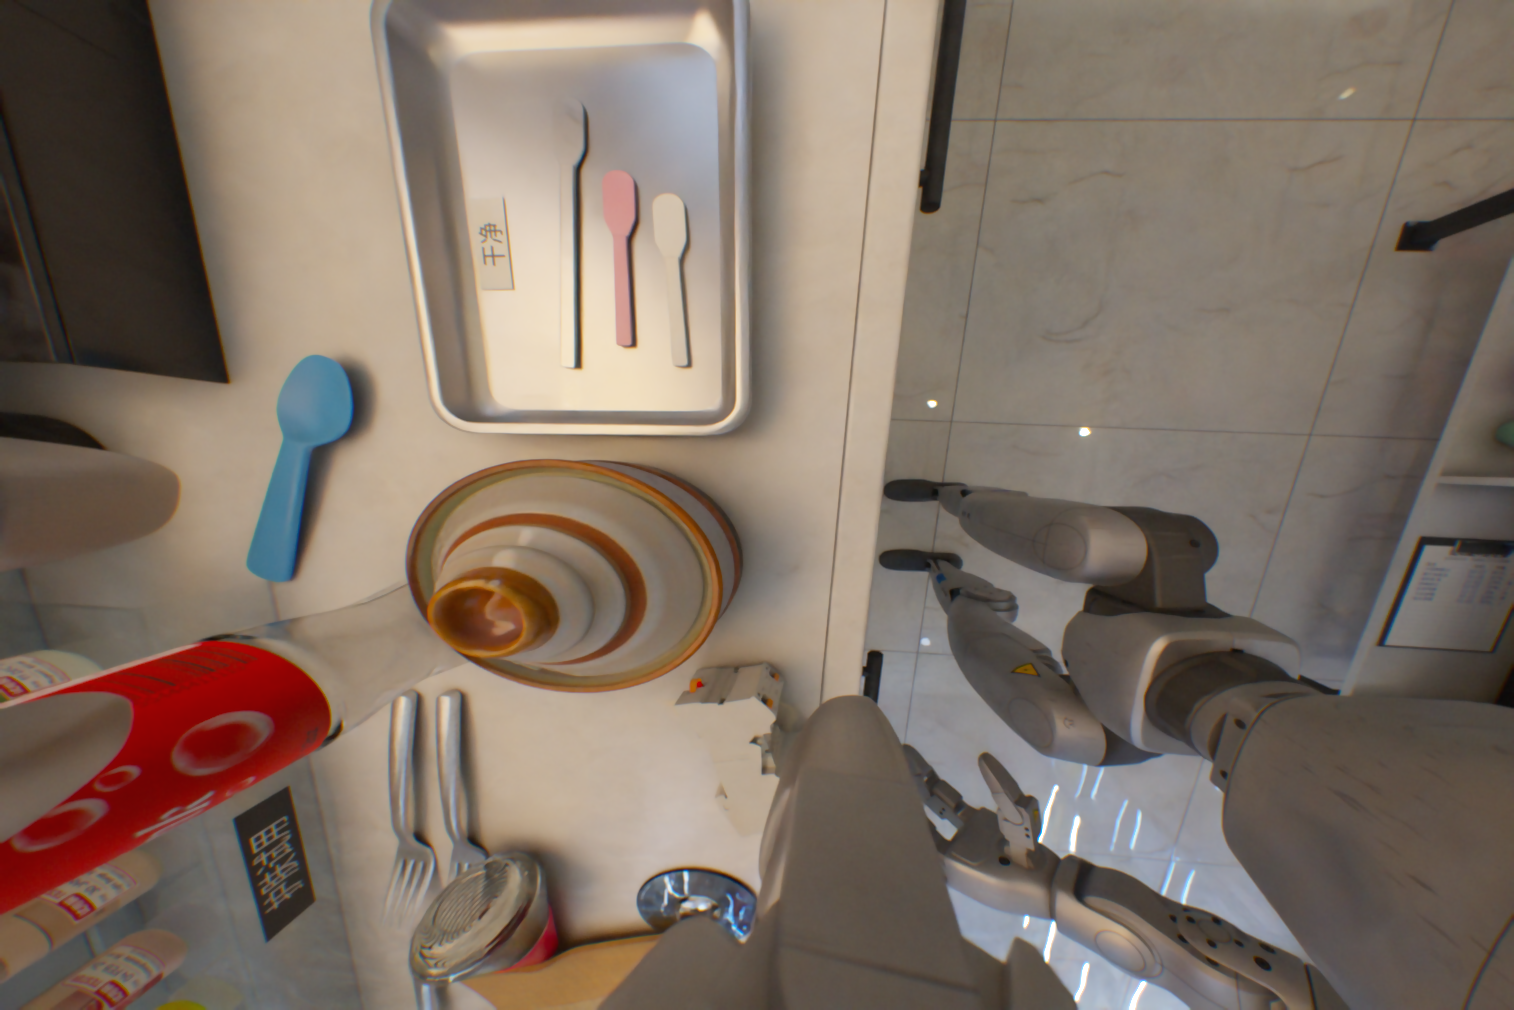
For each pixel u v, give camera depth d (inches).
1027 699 15.97
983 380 37.93
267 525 7.97
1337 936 6.53
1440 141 32.22
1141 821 46.61
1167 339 36.28
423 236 6.42
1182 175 33.71
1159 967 10.44
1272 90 32.20
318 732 5.02
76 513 2.27
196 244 7.19
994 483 39.80
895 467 40.07
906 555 40.66
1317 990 9.09
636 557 5.63
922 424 39.07
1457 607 32.60
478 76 6.34
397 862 9.86
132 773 3.69
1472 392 29.58
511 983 9.81
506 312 7.05
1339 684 41.85
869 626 43.71
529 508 5.59
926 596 42.62
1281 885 7.44
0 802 2.28
